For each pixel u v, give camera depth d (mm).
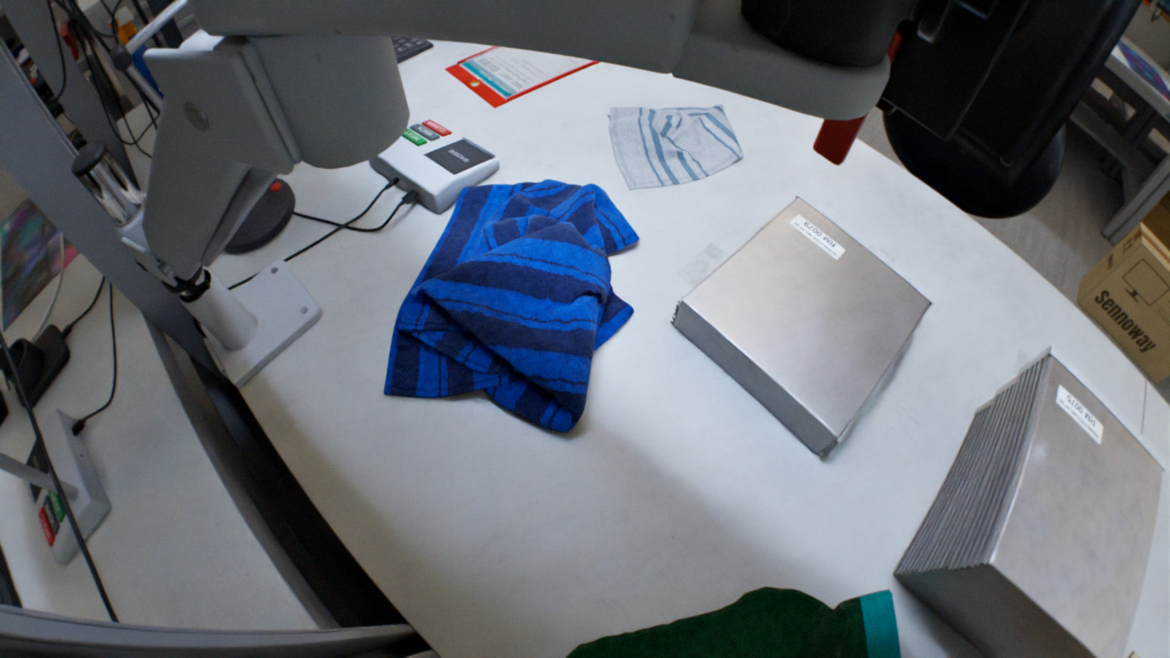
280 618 386
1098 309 1537
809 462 478
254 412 488
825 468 474
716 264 597
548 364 465
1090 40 82
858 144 731
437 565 424
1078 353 545
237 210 206
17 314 539
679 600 413
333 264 587
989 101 120
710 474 472
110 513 414
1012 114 116
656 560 432
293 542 902
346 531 434
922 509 449
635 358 533
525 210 582
